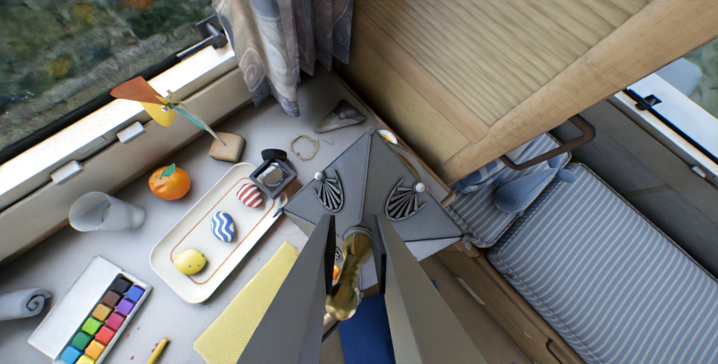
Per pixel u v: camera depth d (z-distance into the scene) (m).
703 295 0.826
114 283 0.446
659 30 0.196
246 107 0.576
